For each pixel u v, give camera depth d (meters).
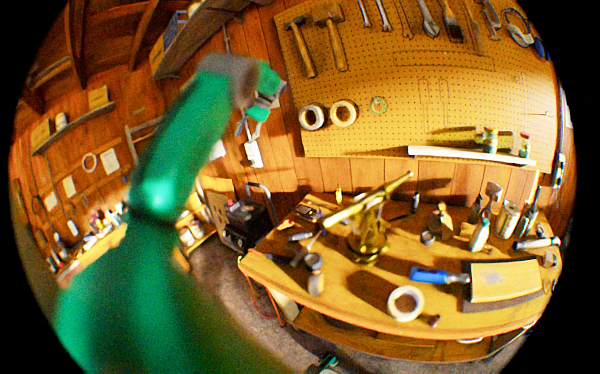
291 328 1.025
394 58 0.508
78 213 0.930
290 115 0.934
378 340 0.624
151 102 1.693
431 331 0.232
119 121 1.371
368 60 0.570
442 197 0.638
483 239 0.329
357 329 0.749
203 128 0.223
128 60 1.236
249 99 0.317
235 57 0.243
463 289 0.278
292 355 0.808
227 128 1.292
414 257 0.477
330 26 0.534
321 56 0.666
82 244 0.826
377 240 0.493
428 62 0.435
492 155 0.347
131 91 1.421
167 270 0.071
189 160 0.217
